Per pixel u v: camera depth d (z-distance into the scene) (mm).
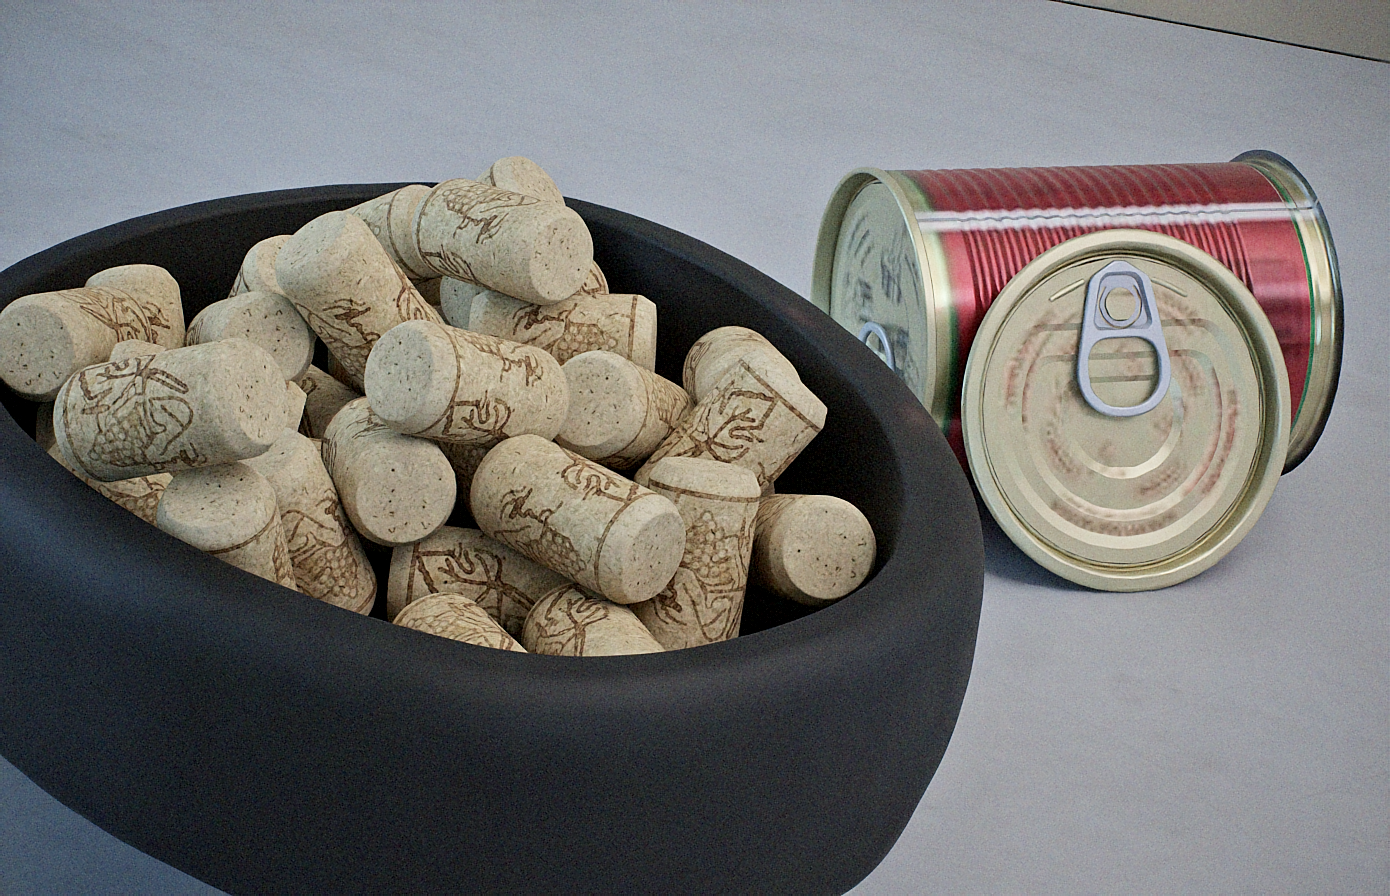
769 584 525
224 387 470
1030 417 699
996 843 587
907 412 552
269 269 585
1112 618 689
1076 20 1211
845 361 572
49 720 480
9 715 490
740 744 450
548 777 440
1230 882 582
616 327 575
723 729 448
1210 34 1213
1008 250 703
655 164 975
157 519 482
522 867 446
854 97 1072
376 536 509
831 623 466
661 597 512
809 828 468
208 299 621
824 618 467
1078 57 1157
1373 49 1200
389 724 440
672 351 626
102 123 960
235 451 474
